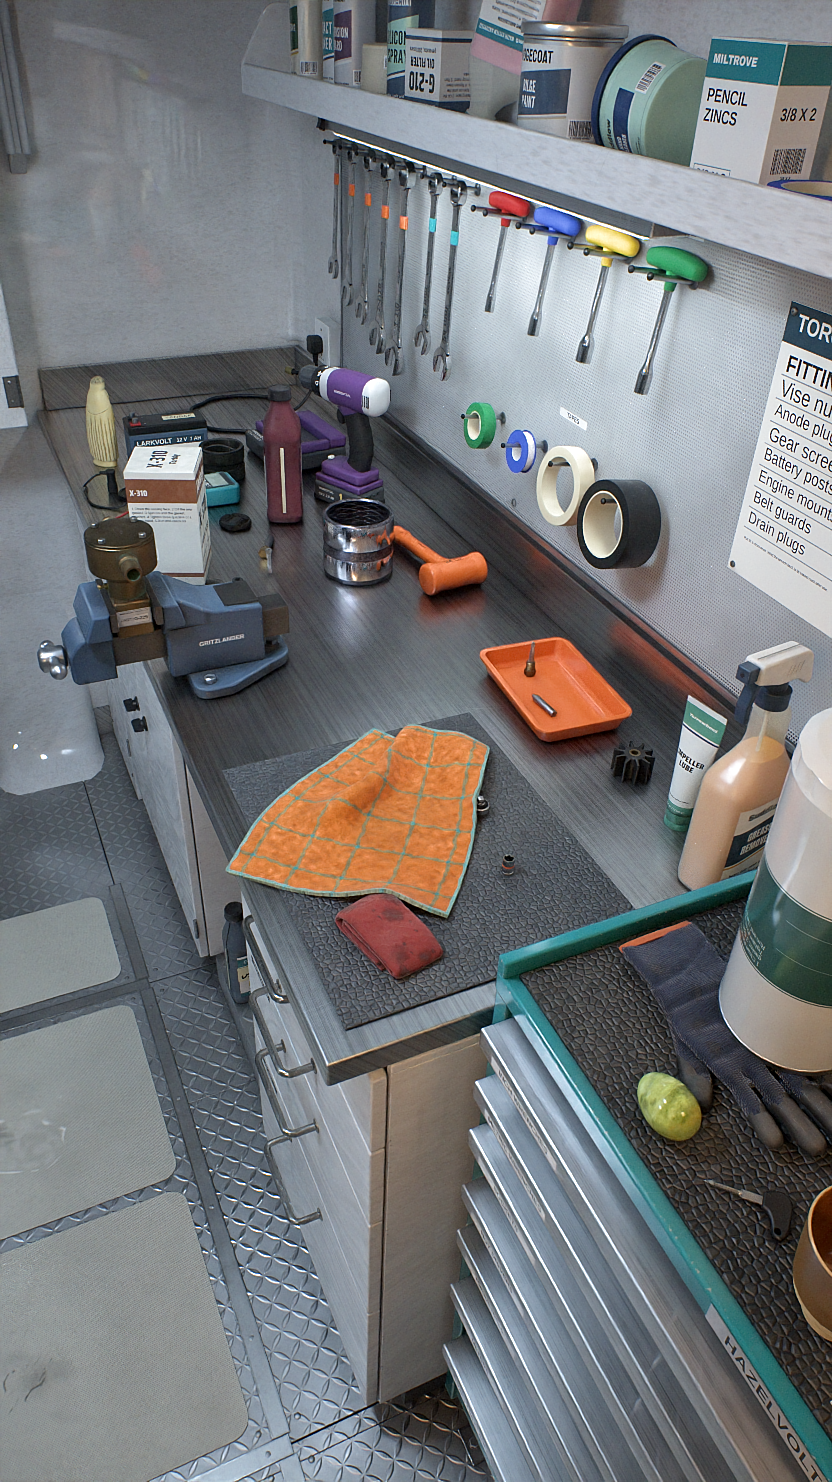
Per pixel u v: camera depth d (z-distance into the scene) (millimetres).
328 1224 1358
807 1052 772
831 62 835
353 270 1964
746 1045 805
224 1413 1474
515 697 1338
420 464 1884
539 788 1234
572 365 1359
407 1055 951
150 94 2001
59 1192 1735
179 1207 1721
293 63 1710
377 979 985
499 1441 1185
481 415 1525
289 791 1203
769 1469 627
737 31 1000
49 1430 1448
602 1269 801
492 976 993
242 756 1266
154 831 2480
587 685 1405
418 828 1158
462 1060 996
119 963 2143
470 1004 968
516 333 1470
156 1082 1917
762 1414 652
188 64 1999
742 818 1018
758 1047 794
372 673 1428
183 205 2138
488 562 1716
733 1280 683
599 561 1275
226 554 1708
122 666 2198
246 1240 1682
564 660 1456
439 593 1623
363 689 1395
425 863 1112
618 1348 768
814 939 698
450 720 1338
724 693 1216
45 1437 1441
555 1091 841
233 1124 1852
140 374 2279
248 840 1133
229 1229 1695
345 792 1166
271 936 1029
